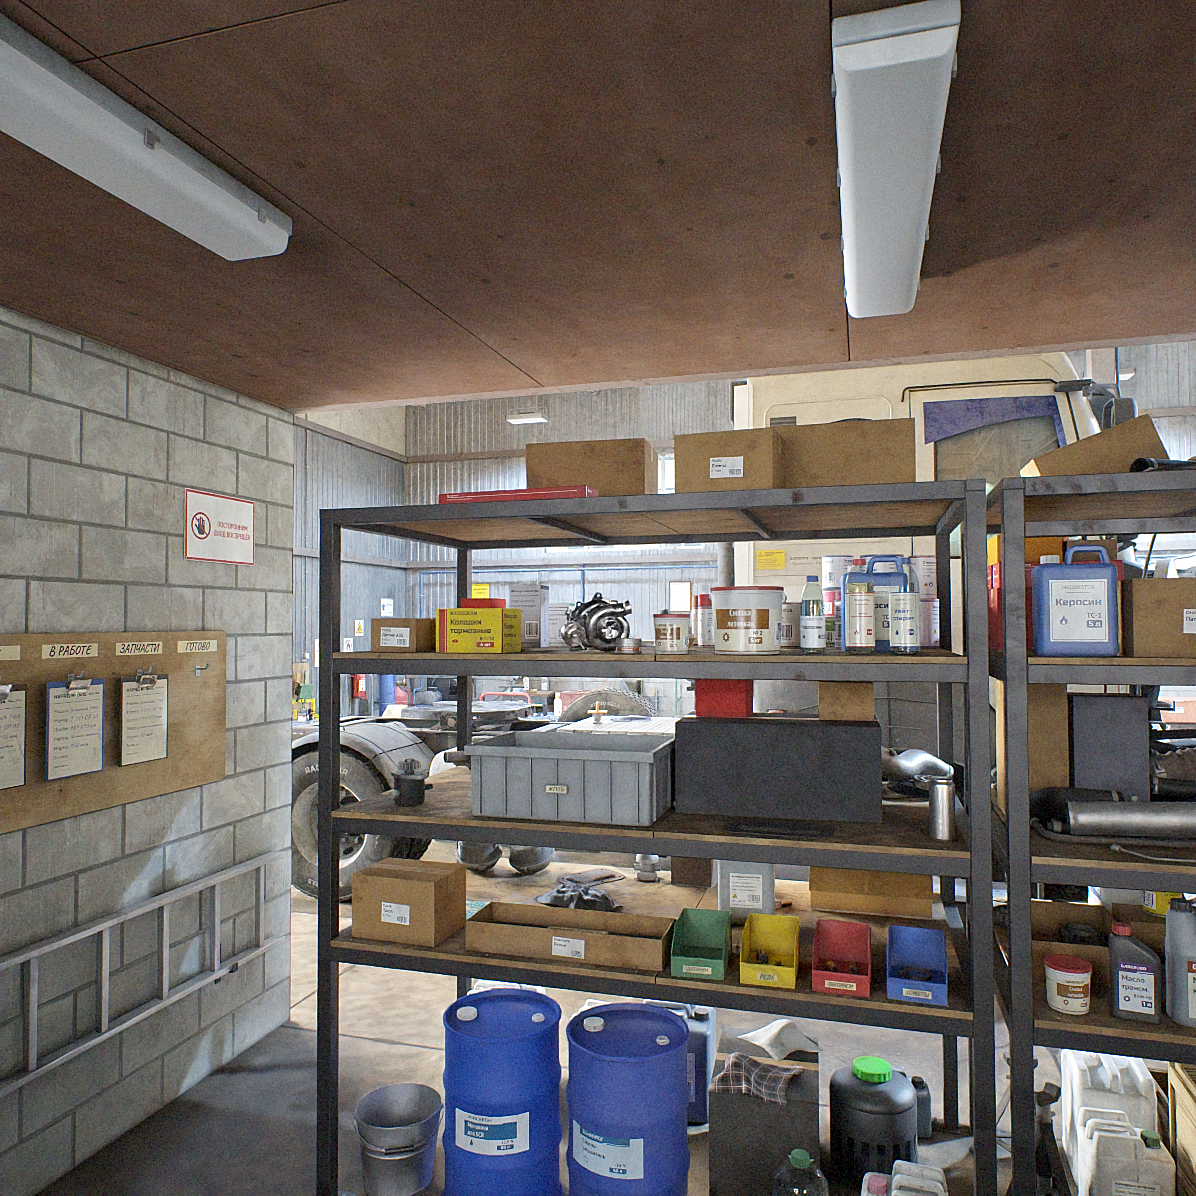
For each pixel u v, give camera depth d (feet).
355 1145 10.358
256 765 12.979
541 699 41.370
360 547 41.546
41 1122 9.544
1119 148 6.212
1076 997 7.472
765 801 8.948
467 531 11.266
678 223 7.351
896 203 6.367
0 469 9.176
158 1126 10.766
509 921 9.585
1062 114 5.793
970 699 7.612
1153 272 8.419
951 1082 10.661
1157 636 7.334
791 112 5.759
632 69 5.306
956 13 4.666
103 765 10.309
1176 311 9.480
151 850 11.066
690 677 8.306
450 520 9.164
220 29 4.950
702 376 11.909
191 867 11.709
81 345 10.163
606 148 6.187
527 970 8.690
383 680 41.015
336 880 9.433
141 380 10.991
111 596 10.508
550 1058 9.202
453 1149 9.062
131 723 10.587
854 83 4.949
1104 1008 7.602
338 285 8.668
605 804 8.661
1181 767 8.805
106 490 10.459
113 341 10.352
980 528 7.624
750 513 9.378
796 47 5.109
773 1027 10.339
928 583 10.630
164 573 11.315
